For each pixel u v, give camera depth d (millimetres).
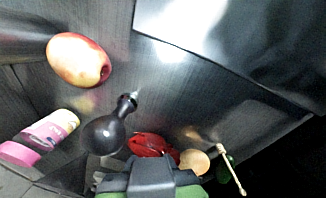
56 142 145
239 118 182
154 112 181
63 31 110
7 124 149
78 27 108
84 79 92
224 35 95
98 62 93
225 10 82
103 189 65
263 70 112
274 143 1274
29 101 176
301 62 102
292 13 78
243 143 230
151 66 134
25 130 119
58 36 72
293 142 1092
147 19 90
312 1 72
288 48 95
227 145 235
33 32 86
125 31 110
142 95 162
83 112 191
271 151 1410
